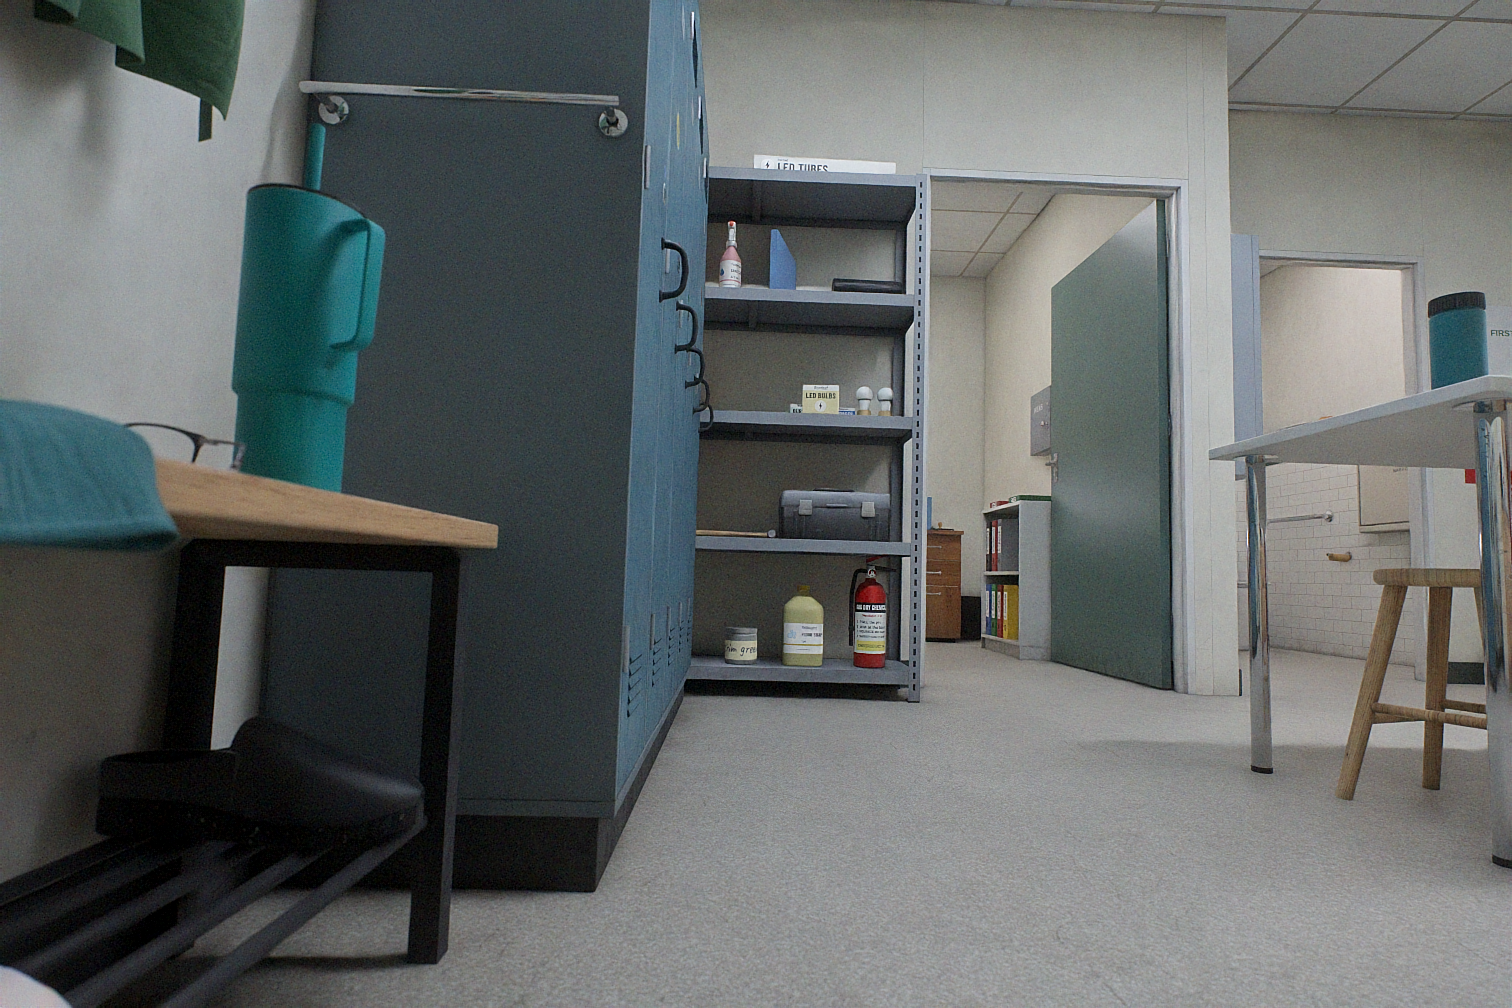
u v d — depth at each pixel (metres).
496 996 0.729
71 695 0.703
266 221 0.627
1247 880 1.076
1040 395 4.521
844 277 3.026
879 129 3.079
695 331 1.584
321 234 0.639
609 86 1.056
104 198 0.721
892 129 3.080
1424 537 3.652
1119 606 3.374
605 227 1.040
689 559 2.244
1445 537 3.632
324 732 0.977
